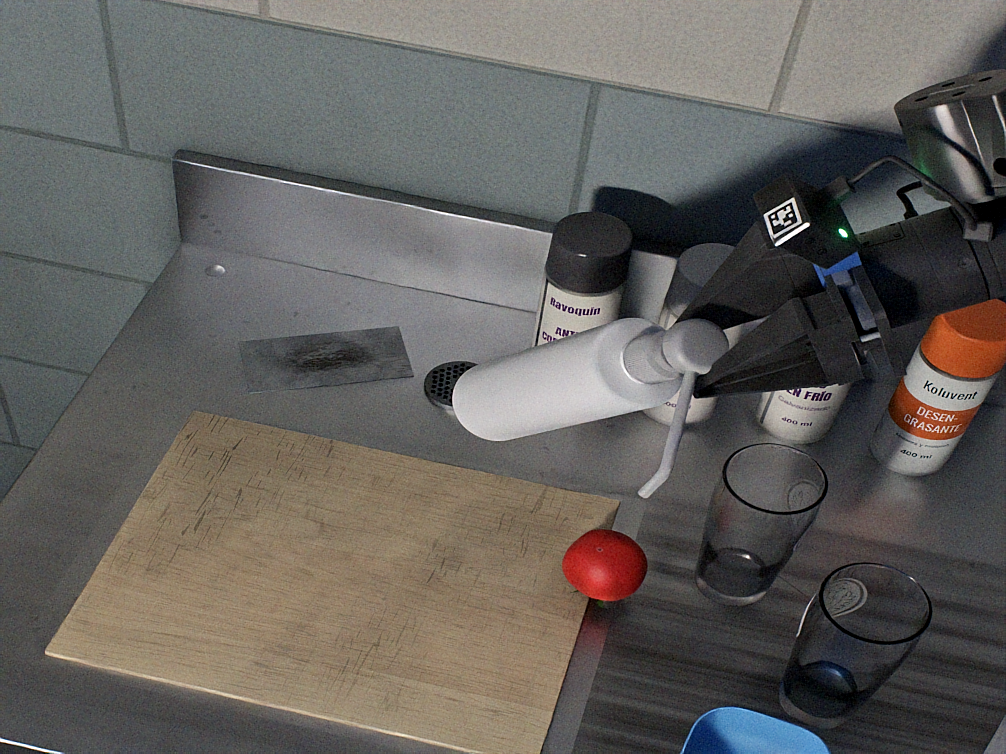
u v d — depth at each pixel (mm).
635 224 1331
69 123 1390
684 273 1203
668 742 1122
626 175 1286
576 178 1302
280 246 1436
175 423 1303
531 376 942
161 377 1339
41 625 1152
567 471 1298
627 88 1211
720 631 1195
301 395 1336
